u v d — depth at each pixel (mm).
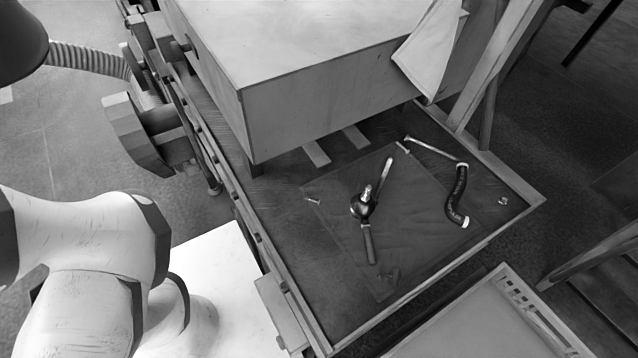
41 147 1996
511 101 2524
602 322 1556
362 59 526
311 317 528
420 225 649
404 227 645
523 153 2197
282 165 722
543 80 2714
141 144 993
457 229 649
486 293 936
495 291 941
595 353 1472
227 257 751
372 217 654
